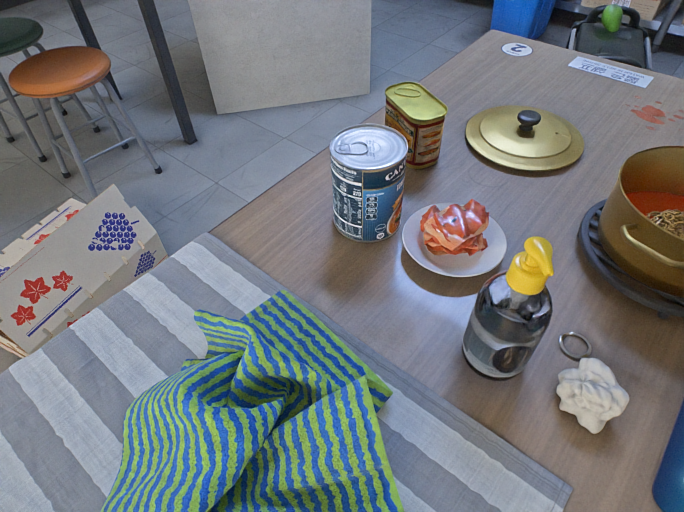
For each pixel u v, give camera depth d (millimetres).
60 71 1533
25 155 2034
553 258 540
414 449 397
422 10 2989
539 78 825
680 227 504
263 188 1830
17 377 453
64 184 1887
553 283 515
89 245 1322
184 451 362
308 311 492
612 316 484
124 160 1986
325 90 2232
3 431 420
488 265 513
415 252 531
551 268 322
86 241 1315
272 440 376
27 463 400
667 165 533
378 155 504
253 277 533
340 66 2158
